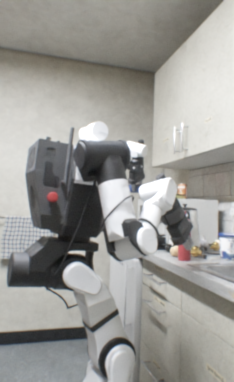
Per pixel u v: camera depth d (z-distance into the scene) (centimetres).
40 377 200.4
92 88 275.5
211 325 101.4
